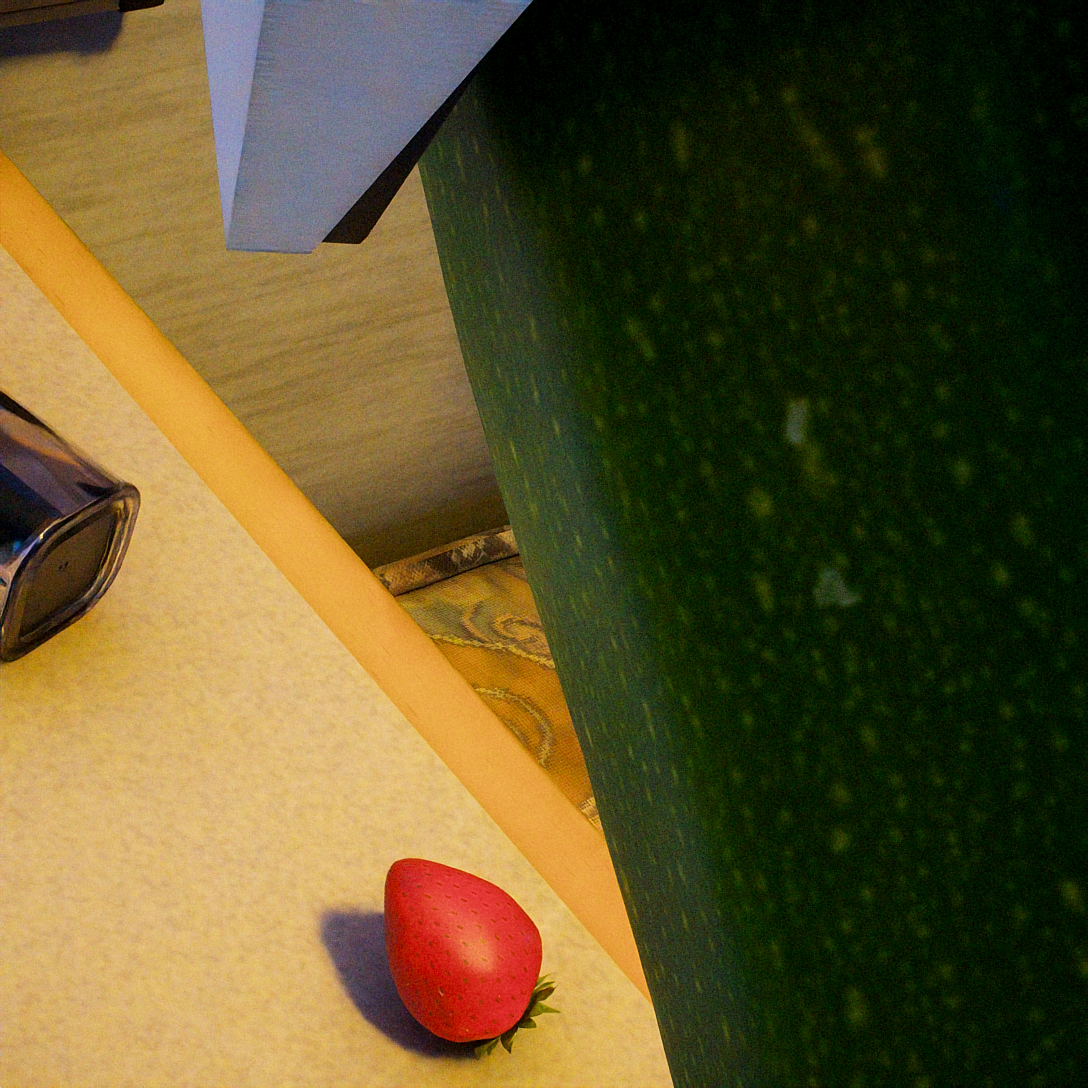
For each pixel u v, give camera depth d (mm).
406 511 930
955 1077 89
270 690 466
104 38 684
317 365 838
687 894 98
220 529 489
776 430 89
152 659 462
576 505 97
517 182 94
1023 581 86
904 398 86
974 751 87
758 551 90
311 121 86
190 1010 414
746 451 90
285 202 93
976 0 84
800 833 91
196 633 470
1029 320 84
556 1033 432
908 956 90
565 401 95
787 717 91
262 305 800
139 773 444
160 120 718
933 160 85
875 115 85
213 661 466
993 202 84
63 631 461
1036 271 84
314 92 84
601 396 93
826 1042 92
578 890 457
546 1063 428
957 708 88
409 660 483
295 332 820
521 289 96
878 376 87
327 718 465
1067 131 84
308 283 807
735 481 90
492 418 104
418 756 465
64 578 453
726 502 91
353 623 485
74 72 686
